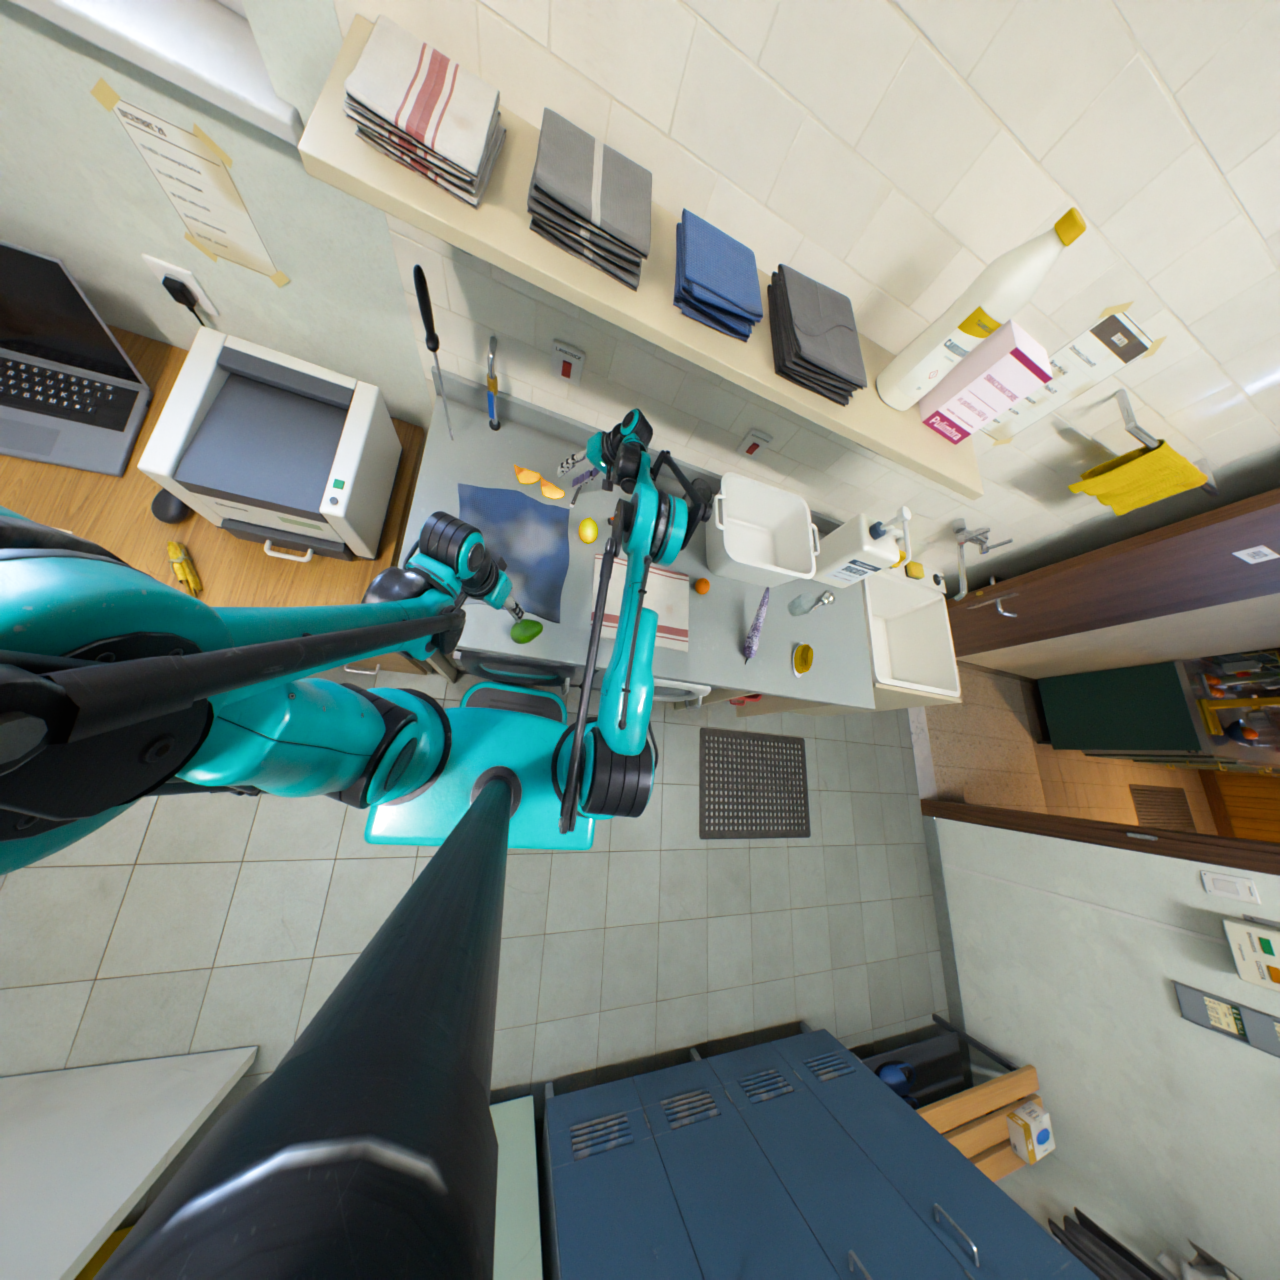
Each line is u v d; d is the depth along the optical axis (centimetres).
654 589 110.9
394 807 56.6
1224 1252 139.5
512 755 64.3
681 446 112.7
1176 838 160.0
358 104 41.8
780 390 64.9
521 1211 102.6
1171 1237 150.2
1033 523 135.6
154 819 123.8
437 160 44.9
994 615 181.0
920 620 175.5
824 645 133.4
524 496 101.8
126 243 73.8
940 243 65.9
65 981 110.1
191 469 72.5
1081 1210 159.8
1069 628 203.7
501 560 58.6
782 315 64.7
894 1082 181.7
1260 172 56.1
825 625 135.8
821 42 48.4
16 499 76.9
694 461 118.1
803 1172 117.4
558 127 50.2
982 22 46.4
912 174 58.5
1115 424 96.5
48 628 10.4
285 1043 123.9
